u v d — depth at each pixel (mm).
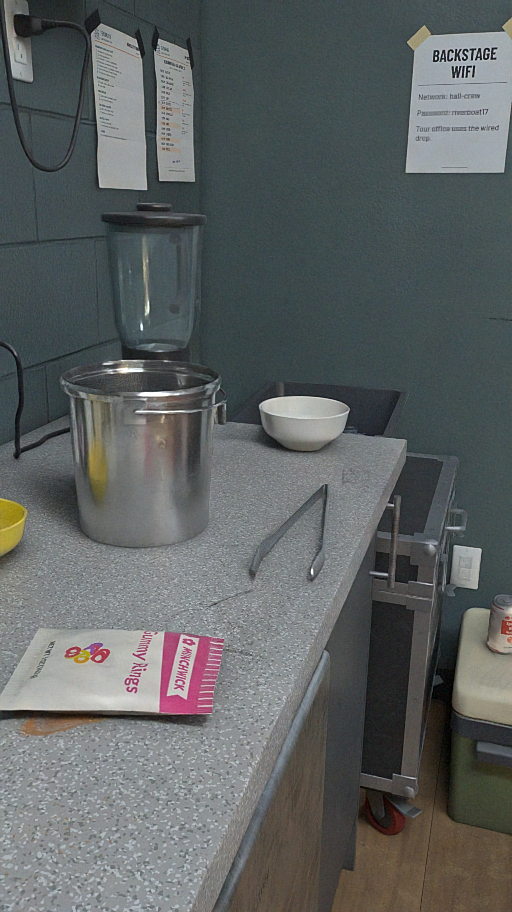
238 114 1989
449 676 2237
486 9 1779
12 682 678
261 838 647
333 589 875
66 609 821
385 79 1874
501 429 2015
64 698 647
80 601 838
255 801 614
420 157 1894
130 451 923
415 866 1708
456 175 1886
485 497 2074
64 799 567
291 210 2016
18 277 1343
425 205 1923
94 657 693
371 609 1527
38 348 1423
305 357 2109
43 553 947
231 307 2129
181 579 890
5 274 1308
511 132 1830
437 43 1822
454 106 1846
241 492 1154
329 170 1964
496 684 1735
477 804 1795
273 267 2068
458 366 2003
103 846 528
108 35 1539
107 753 613
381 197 1946
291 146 1974
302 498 1136
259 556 934
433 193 1911
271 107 1963
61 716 654
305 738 786
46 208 1402
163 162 1824
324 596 859
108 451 928
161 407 911
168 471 941
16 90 1288
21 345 1372
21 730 638
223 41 1953
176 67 1837
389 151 1913
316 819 901
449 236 1926
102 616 809
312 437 1308
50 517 1051
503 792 1766
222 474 1227
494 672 1779
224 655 745
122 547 967
